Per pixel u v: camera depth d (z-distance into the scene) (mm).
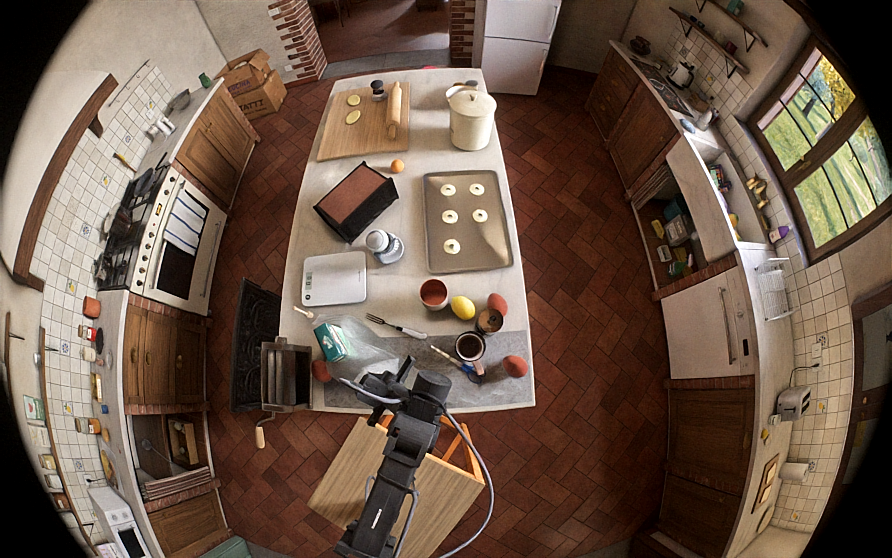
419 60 2613
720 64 901
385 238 737
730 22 557
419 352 787
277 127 2308
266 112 2354
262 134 2290
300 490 1348
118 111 730
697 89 1263
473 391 753
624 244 1881
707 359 1140
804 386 507
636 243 1886
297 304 830
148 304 1053
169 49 968
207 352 1618
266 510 1263
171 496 761
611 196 2014
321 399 741
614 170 2105
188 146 1290
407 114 1060
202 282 1590
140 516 414
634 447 1424
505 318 818
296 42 1967
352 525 339
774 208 871
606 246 1874
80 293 662
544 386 1590
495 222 912
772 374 693
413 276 858
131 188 1089
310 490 1355
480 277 856
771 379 686
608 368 1609
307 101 2421
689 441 1137
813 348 540
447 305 830
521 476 1411
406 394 484
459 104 838
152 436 934
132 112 886
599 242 1883
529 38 1701
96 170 698
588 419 1511
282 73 2313
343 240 896
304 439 1471
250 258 1852
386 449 351
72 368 487
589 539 1208
